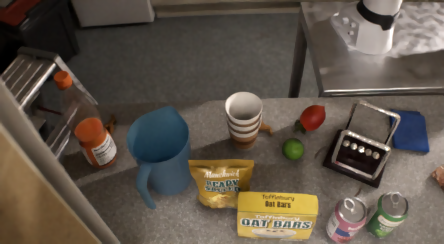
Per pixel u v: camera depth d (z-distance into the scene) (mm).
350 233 692
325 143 909
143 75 2357
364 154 862
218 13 2680
